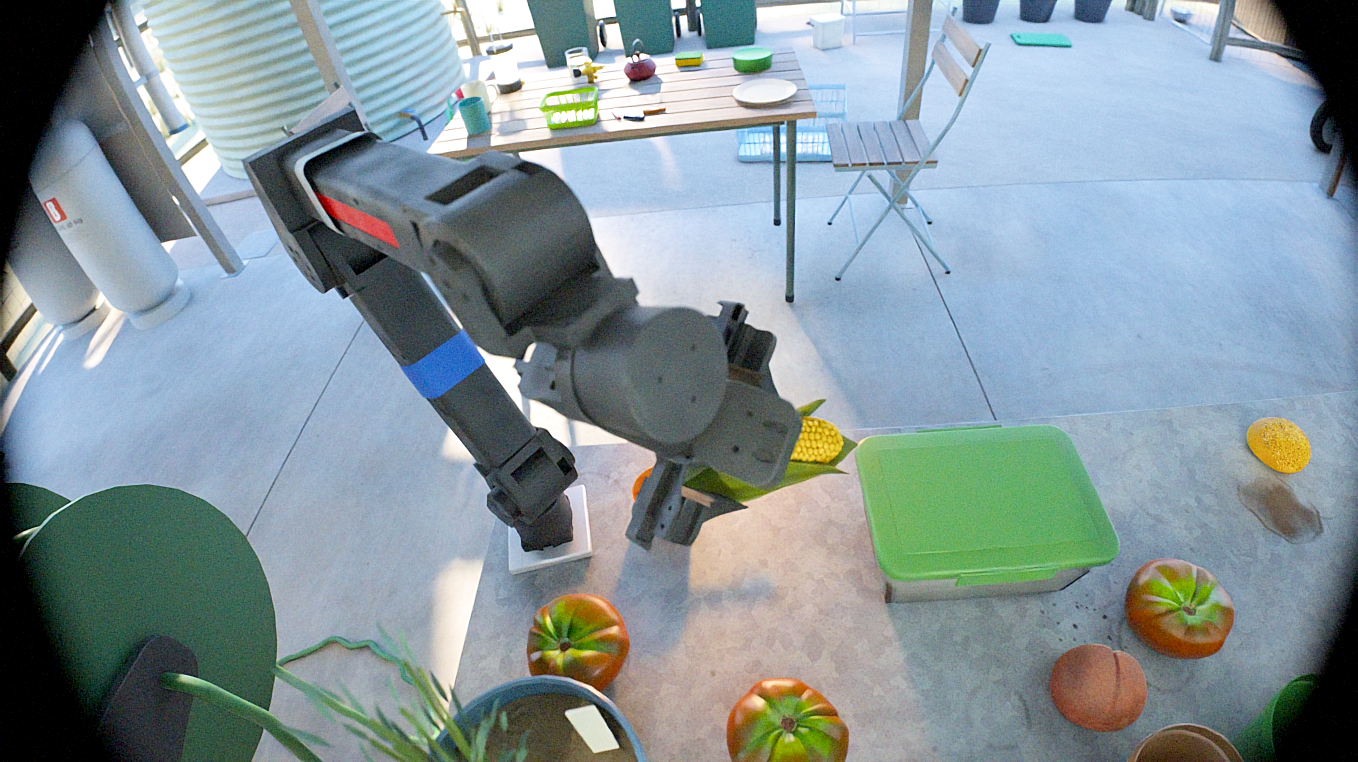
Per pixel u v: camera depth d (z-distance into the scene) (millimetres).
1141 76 3509
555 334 270
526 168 295
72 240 2268
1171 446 641
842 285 2299
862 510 636
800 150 3063
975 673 508
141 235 2505
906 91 2285
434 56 3791
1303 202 2422
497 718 416
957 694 498
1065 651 509
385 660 1458
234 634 620
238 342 2498
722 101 1831
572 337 264
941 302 2171
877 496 536
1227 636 490
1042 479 526
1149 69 3589
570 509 639
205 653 575
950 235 2454
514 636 579
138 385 2380
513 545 638
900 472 550
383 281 458
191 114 5515
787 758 433
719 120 1736
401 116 3654
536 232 272
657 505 386
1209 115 3080
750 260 2478
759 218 2694
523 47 4986
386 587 1604
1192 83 3410
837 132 2190
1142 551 562
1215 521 570
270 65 3124
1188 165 2702
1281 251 2186
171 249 3274
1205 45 3925
